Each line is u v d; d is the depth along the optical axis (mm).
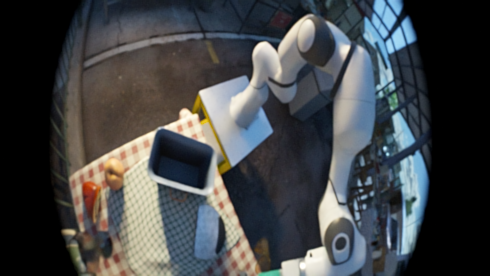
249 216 1452
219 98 862
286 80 570
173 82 1409
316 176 2320
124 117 1049
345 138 275
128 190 407
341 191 369
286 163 1976
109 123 954
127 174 418
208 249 489
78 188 285
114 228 341
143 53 1290
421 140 2259
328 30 270
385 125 9877
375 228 1637
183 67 1523
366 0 7660
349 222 270
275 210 1650
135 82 1177
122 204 382
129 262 334
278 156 1926
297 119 2452
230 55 1993
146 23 1393
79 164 634
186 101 1435
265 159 1786
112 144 937
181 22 1689
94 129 855
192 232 490
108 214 341
